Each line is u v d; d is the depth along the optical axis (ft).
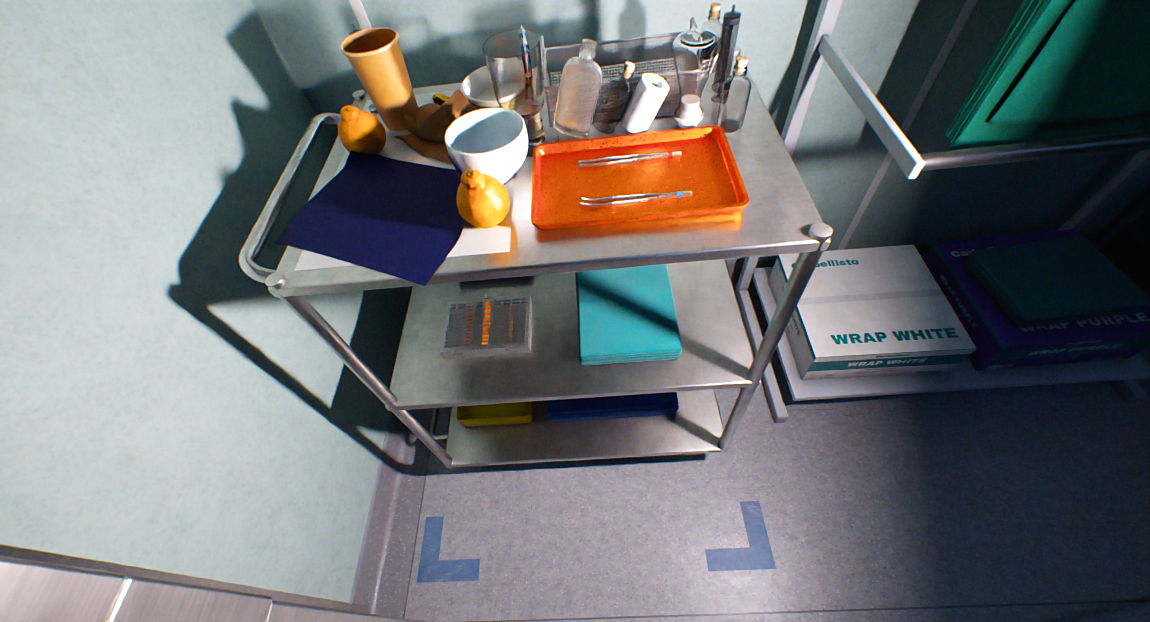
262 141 2.991
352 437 3.758
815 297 4.188
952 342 3.796
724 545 3.816
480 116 2.254
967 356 3.843
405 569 3.963
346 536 3.567
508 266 1.959
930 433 4.158
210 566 2.368
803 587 3.593
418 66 3.342
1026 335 3.763
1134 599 3.343
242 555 2.573
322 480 3.329
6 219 1.657
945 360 3.894
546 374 3.030
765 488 4.036
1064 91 2.279
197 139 2.494
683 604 3.610
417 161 2.464
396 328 4.715
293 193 3.259
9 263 1.656
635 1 3.037
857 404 4.380
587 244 1.985
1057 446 3.986
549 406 3.935
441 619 3.722
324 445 3.384
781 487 4.027
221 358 2.537
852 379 4.119
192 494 2.299
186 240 2.378
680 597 3.639
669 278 3.233
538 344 3.171
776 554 3.740
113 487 1.940
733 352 2.979
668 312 3.054
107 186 2.012
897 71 3.447
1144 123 2.515
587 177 2.228
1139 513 3.642
